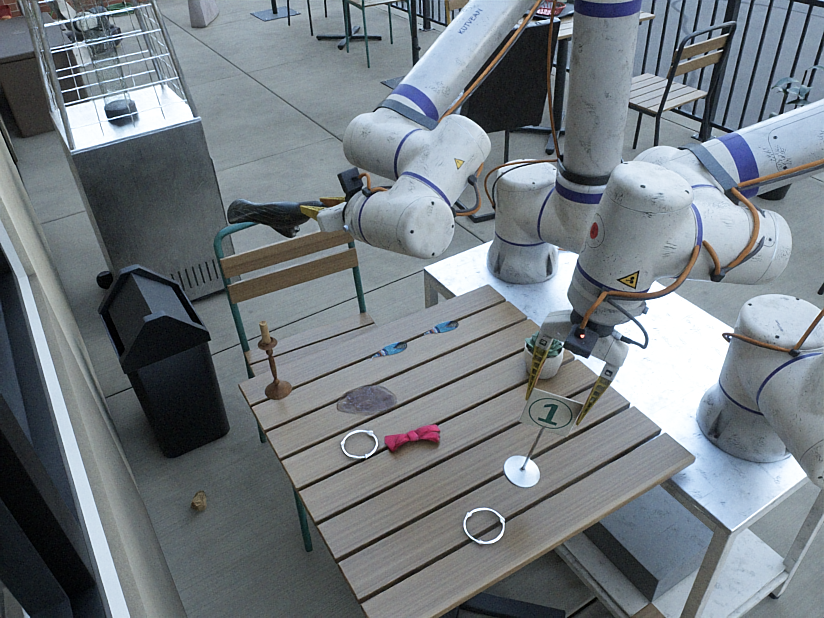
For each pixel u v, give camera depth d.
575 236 1.606
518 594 1.840
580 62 1.375
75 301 3.037
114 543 0.991
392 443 1.318
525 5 1.294
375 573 1.119
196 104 4.928
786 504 2.018
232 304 1.928
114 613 0.904
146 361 2.006
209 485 2.186
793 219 3.285
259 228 3.465
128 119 2.569
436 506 1.220
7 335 1.309
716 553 1.246
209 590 1.893
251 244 3.346
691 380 1.489
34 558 0.798
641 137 4.106
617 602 1.654
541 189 1.653
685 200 0.771
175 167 2.595
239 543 2.010
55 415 1.208
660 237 0.791
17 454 0.731
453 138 1.097
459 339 1.579
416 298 2.928
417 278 3.046
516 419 1.373
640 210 0.773
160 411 2.139
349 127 1.201
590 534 1.781
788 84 3.487
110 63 5.845
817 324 1.187
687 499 1.267
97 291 3.091
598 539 1.755
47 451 1.074
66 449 1.142
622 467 1.264
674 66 3.089
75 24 5.846
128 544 1.069
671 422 1.396
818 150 0.912
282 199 3.700
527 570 1.895
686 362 1.535
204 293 2.948
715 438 1.342
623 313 0.845
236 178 3.934
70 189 3.936
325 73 5.323
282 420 1.403
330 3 7.098
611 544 1.708
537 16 3.625
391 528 1.186
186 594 1.886
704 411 1.363
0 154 2.243
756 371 1.193
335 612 1.825
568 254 1.905
